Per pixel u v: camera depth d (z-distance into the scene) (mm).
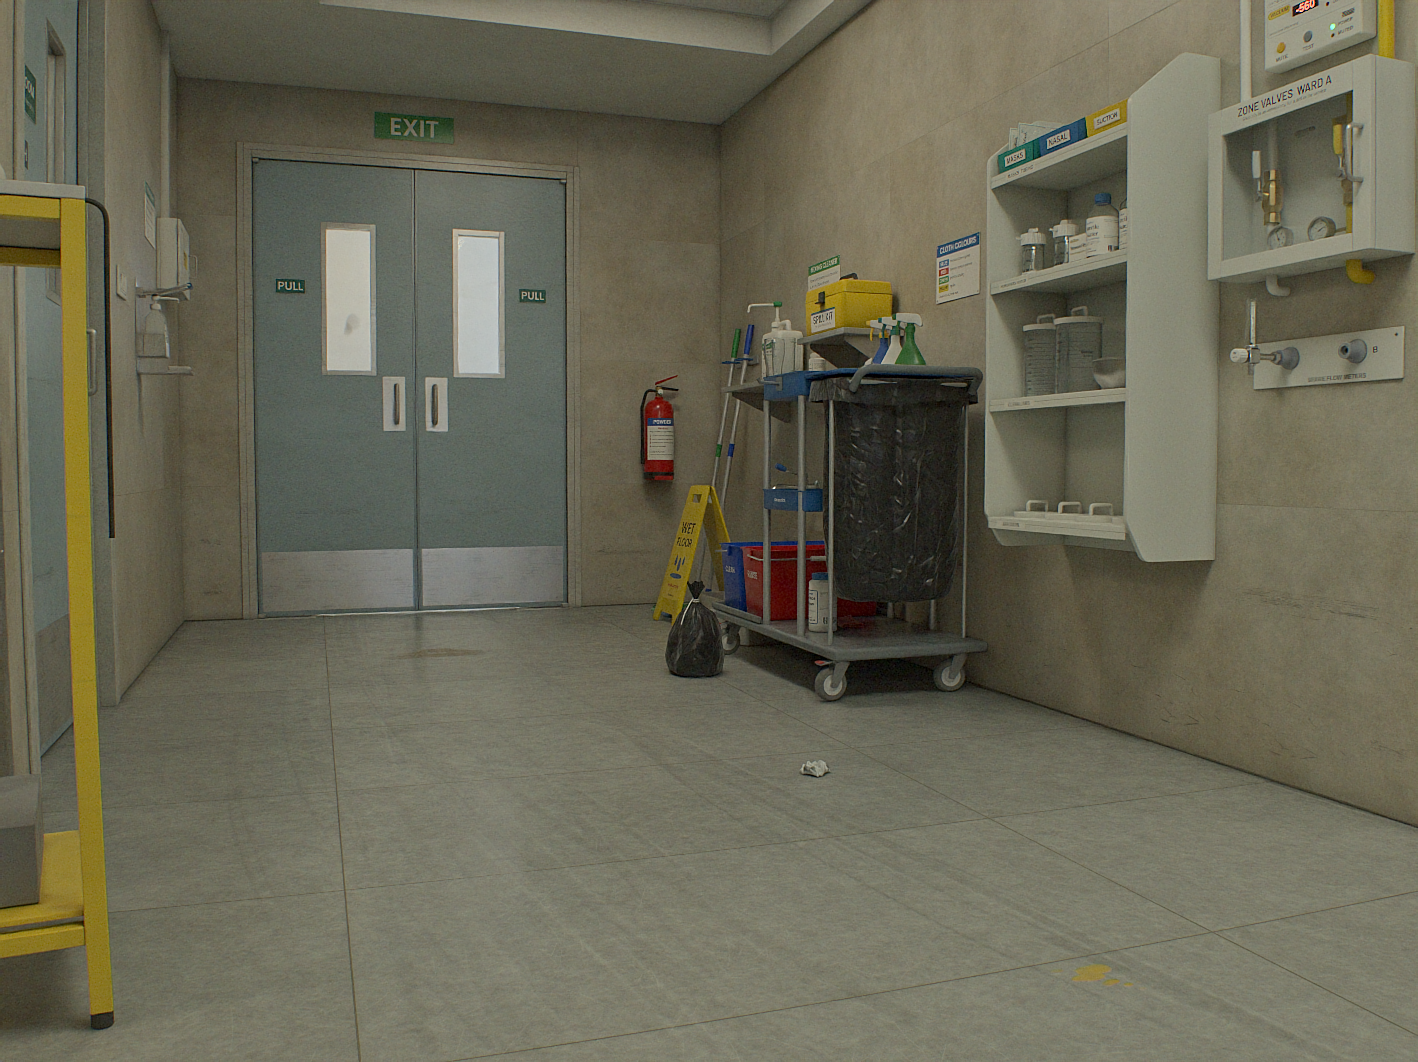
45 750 2664
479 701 3338
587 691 3493
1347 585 2267
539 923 1704
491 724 3039
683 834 2127
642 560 5711
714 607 4239
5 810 1405
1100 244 2679
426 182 5283
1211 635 2630
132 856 1972
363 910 1747
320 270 5154
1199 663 2668
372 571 5300
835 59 4452
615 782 2481
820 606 3615
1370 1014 1382
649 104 5387
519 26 4404
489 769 2583
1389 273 2155
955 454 3415
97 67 3121
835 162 4475
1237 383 2539
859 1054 1315
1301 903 1753
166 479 4516
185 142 4928
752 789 2427
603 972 1537
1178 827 2145
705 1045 1338
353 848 2035
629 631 4775
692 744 2824
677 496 5752
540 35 4501
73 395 1305
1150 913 1728
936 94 3740
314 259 5142
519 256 5442
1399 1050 1290
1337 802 2287
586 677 3727
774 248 5081
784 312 4989
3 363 2114
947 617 3751
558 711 3205
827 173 4546
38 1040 1317
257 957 1569
